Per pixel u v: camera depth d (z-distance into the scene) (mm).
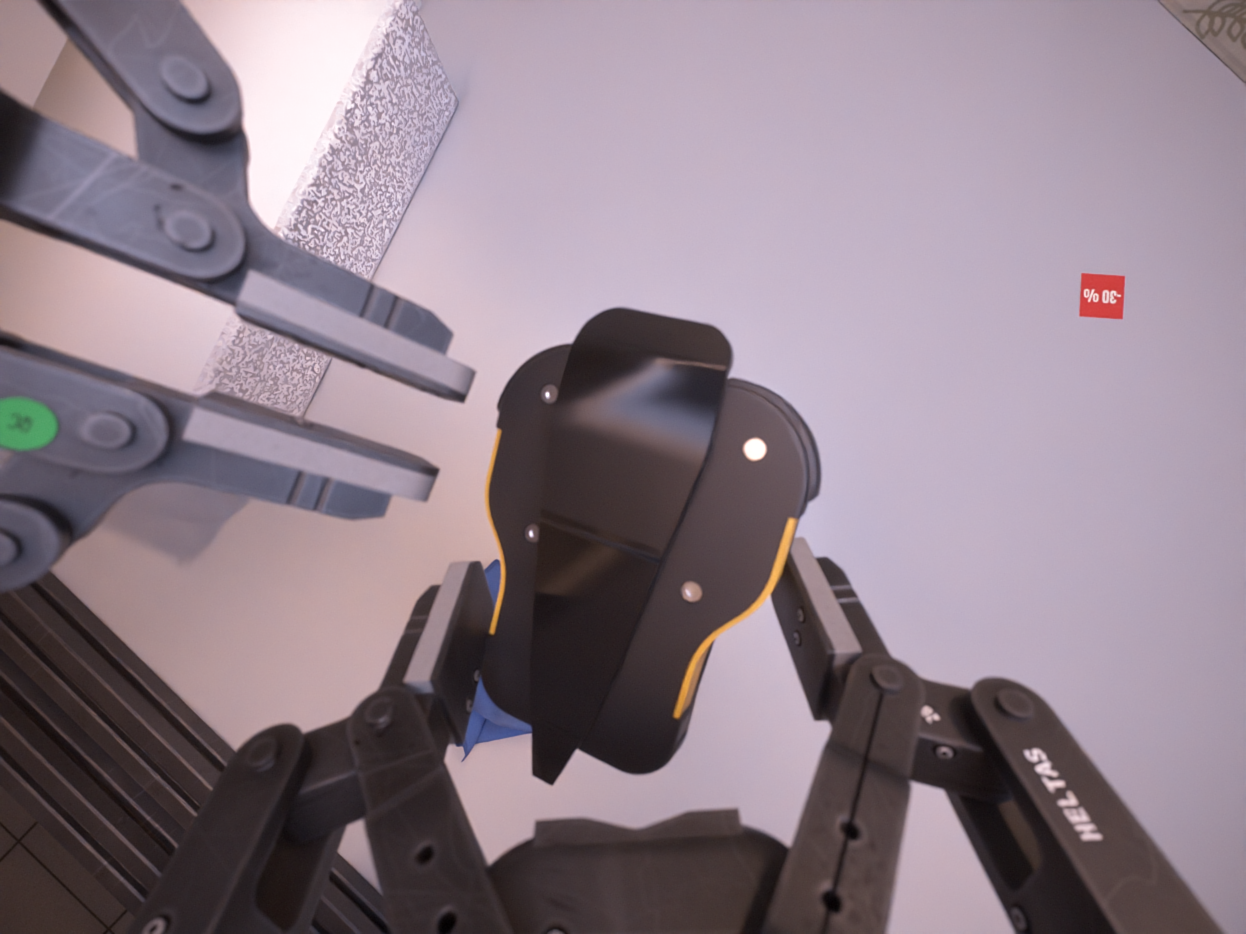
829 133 472
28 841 1230
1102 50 474
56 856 1230
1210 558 467
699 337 105
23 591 433
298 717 464
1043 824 72
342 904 429
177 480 79
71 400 68
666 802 464
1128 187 472
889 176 472
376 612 466
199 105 70
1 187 61
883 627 466
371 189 414
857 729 85
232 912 72
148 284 352
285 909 86
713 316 470
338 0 356
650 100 473
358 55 355
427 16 473
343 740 96
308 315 81
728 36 473
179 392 85
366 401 468
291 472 86
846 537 467
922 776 93
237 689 464
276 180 354
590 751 123
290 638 465
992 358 470
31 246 353
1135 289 471
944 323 470
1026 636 466
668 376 103
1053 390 469
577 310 470
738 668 465
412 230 471
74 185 65
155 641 465
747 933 65
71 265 353
